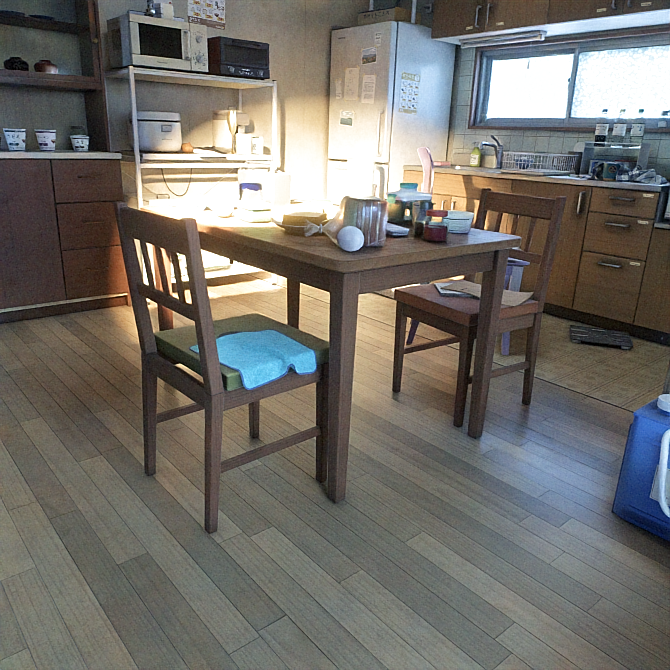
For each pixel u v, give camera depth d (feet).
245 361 4.874
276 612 4.195
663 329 9.940
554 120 12.914
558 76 12.709
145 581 4.438
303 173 14.735
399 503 5.497
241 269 12.596
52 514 5.165
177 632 3.997
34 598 4.241
